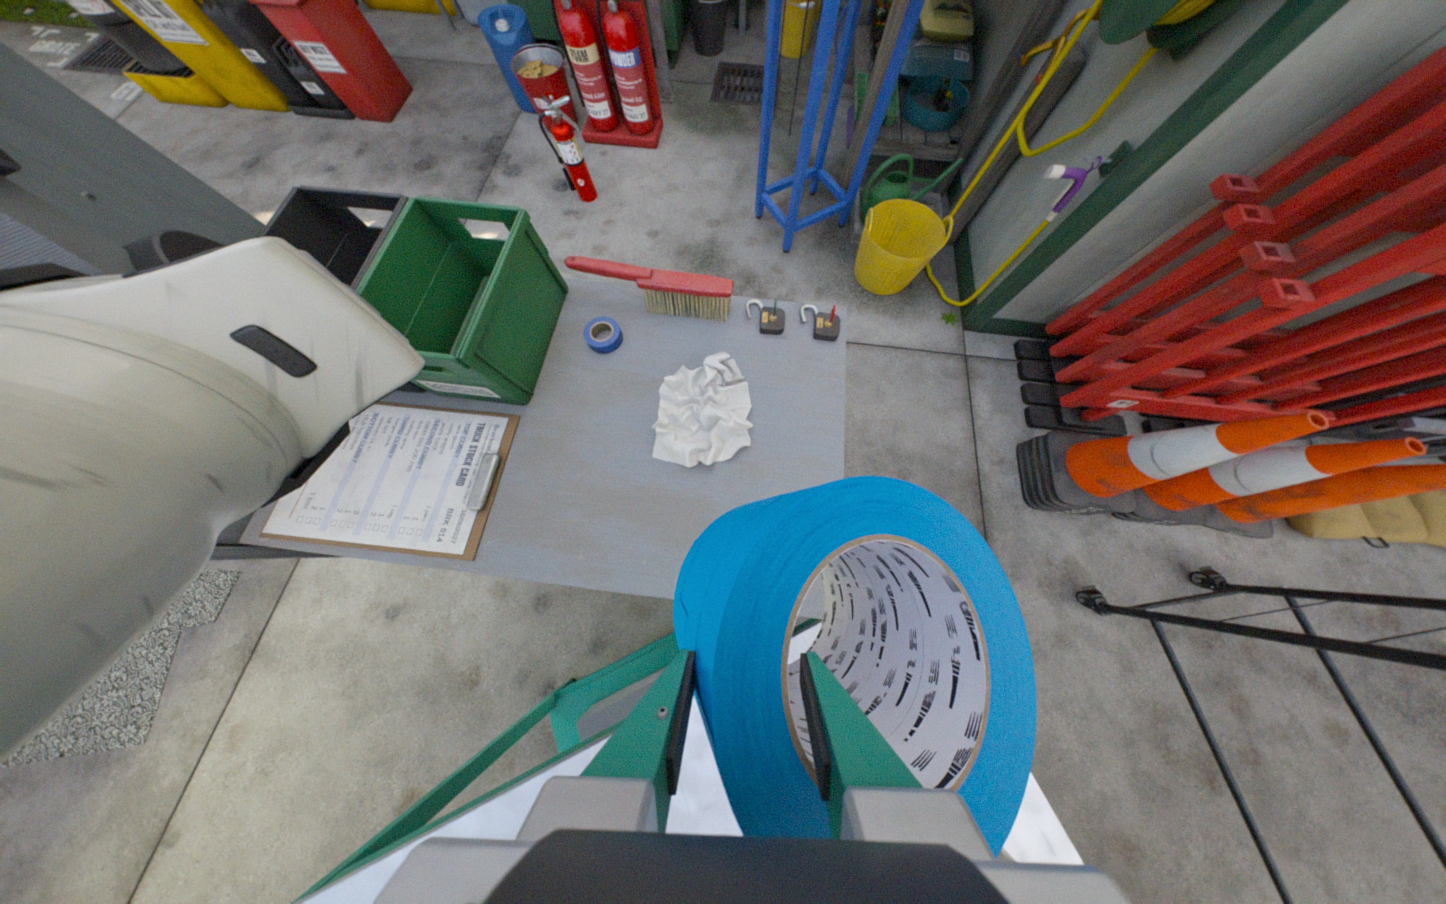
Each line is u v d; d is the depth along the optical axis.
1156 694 1.108
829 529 0.104
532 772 0.459
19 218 0.116
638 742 0.074
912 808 0.058
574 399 0.517
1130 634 1.162
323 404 0.145
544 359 0.538
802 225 1.564
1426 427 1.090
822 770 0.074
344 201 0.469
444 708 1.074
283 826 0.981
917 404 1.425
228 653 1.115
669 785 0.077
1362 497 1.009
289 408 0.139
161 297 0.111
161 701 1.072
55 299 0.100
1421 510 1.233
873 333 1.534
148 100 1.984
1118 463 1.044
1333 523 1.198
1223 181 0.823
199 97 1.924
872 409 1.416
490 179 1.812
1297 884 0.967
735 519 0.145
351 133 1.914
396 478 0.472
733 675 0.085
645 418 0.508
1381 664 1.142
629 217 1.738
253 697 1.078
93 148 0.324
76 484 0.083
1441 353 0.971
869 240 1.401
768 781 0.081
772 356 0.544
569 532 0.455
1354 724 1.088
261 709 1.068
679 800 0.430
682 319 0.565
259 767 1.023
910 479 1.324
